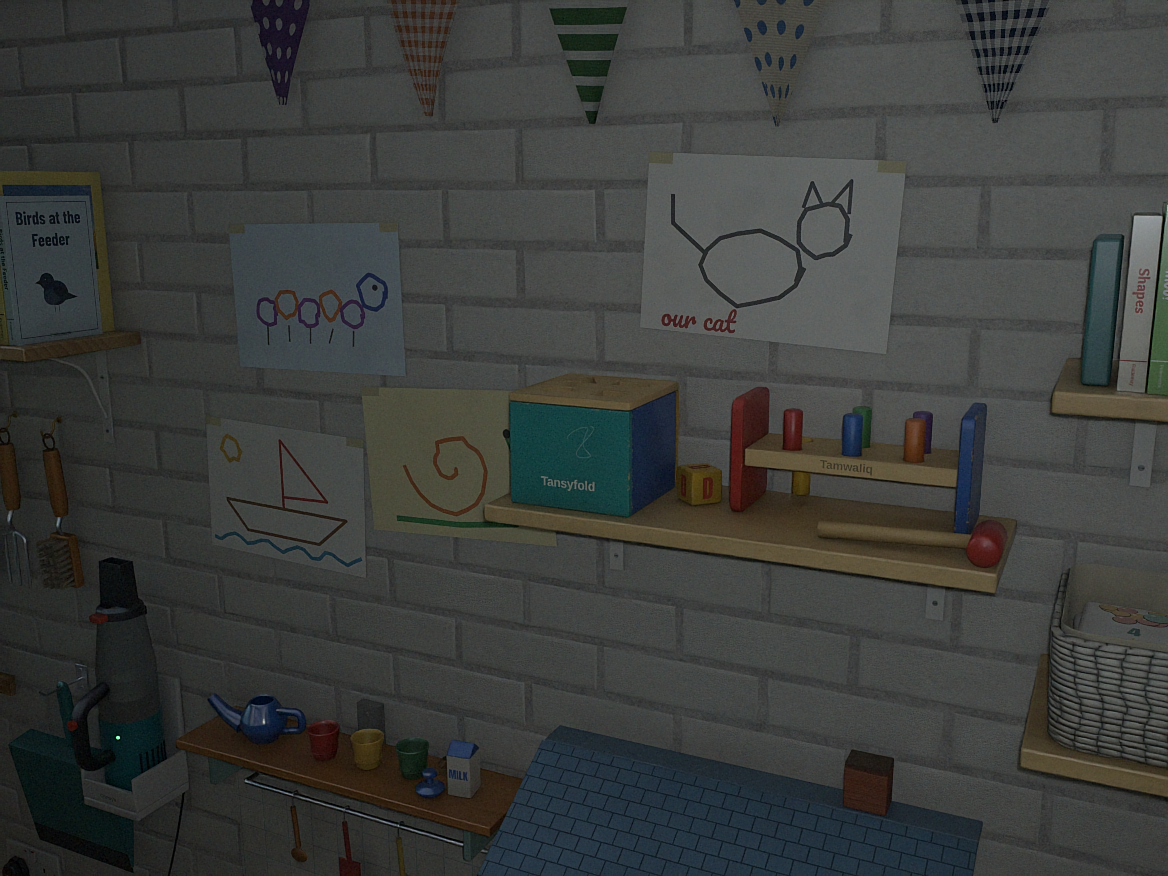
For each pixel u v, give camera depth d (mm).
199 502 1762
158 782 1818
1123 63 1086
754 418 1243
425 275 1491
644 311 1358
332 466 1623
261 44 1505
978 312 1190
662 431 1285
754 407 1240
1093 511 1177
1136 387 955
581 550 1466
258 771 1796
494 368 1472
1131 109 1091
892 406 1249
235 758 1644
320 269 1564
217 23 1565
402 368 1534
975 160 1162
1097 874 1251
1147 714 971
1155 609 1146
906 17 1165
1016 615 1234
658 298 1347
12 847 2153
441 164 1446
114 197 1713
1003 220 1161
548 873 1305
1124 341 952
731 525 1190
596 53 1306
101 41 1664
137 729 1793
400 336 1525
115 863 1974
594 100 1328
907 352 1231
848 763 1279
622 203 1346
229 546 1747
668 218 1321
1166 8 1061
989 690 1263
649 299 1352
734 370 1324
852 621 1319
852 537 1126
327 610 1686
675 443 1327
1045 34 1112
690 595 1407
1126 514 1164
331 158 1520
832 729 1359
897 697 1315
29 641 2021
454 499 1538
